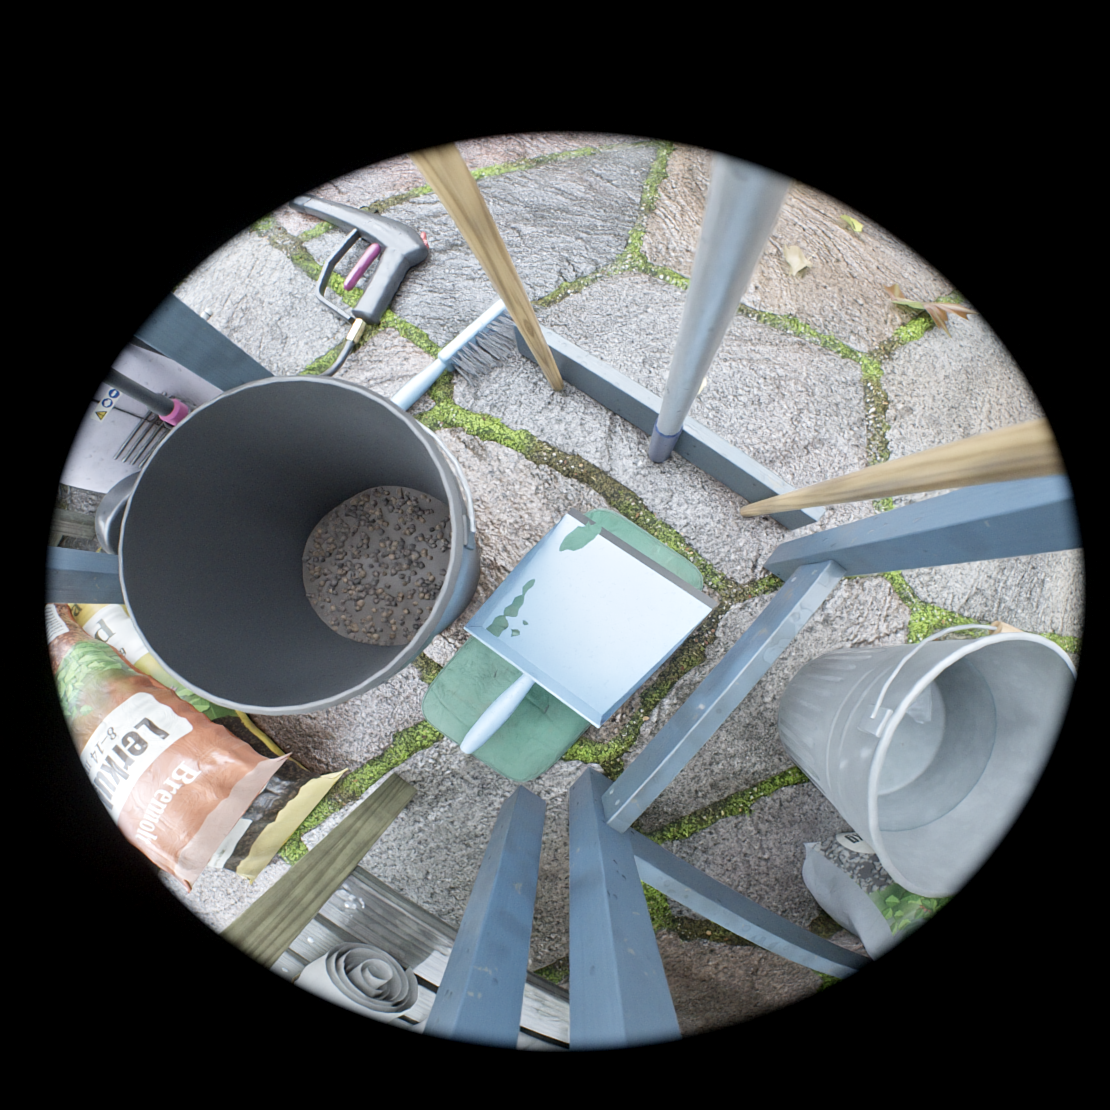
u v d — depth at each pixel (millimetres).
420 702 602
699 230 630
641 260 622
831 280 624
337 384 336
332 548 569
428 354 625
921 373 615
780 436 613
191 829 426
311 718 602
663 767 440
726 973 579
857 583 596
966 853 386
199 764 434
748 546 607
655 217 632
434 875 591
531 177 638
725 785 594
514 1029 222
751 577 605
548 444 618
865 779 352
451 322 626
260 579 498
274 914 292
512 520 612
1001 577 600
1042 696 393
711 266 162
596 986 230
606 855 374
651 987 230
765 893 585
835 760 413
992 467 159
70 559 347
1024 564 601
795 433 613
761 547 606
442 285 629
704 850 589
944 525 288
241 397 346
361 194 642
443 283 629
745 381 617
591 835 416
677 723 482
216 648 388
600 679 558
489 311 584
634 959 251
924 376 615
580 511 612
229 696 334
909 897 427
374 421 387
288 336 629
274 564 523
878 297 623
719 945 582
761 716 597
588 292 627
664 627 554
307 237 634
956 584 601
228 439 383
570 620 569
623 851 402
